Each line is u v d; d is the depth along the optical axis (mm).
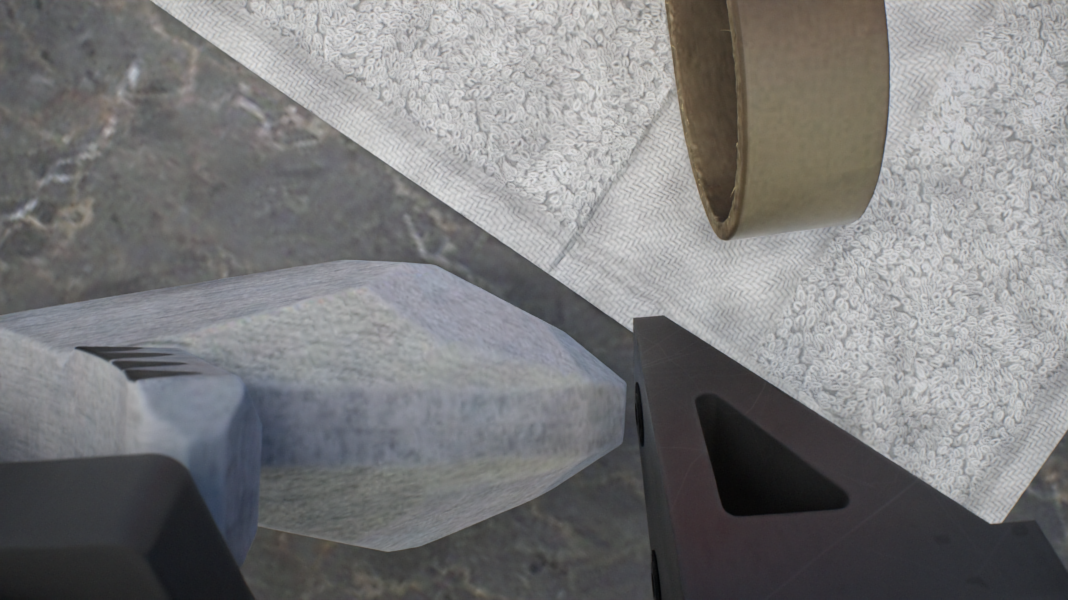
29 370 91
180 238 141
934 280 135
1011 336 135
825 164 103
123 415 64
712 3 130
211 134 141
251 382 89
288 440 90
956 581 65
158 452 60
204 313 95
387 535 102
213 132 141
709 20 130
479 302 109
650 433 88
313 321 95
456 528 110
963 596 63
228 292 102
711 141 128
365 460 93
